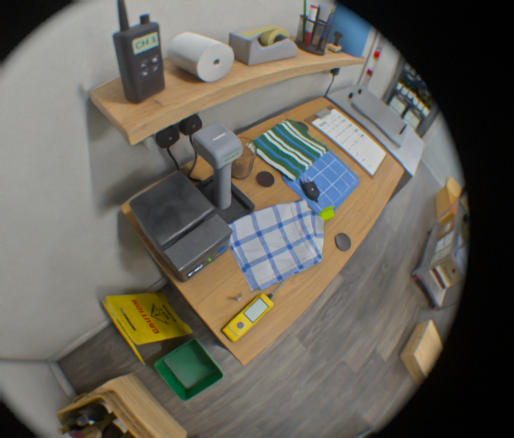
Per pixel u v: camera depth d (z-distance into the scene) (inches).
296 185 24.38
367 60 33.58
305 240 21.30
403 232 62.61
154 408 39.31
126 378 40.72
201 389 37.95
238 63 13.61
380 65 53.49
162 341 50.70
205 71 11.40
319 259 20.30
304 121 29.29
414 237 61.84
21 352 31.34
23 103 9.78
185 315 53.38
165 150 23.48
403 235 62.13
